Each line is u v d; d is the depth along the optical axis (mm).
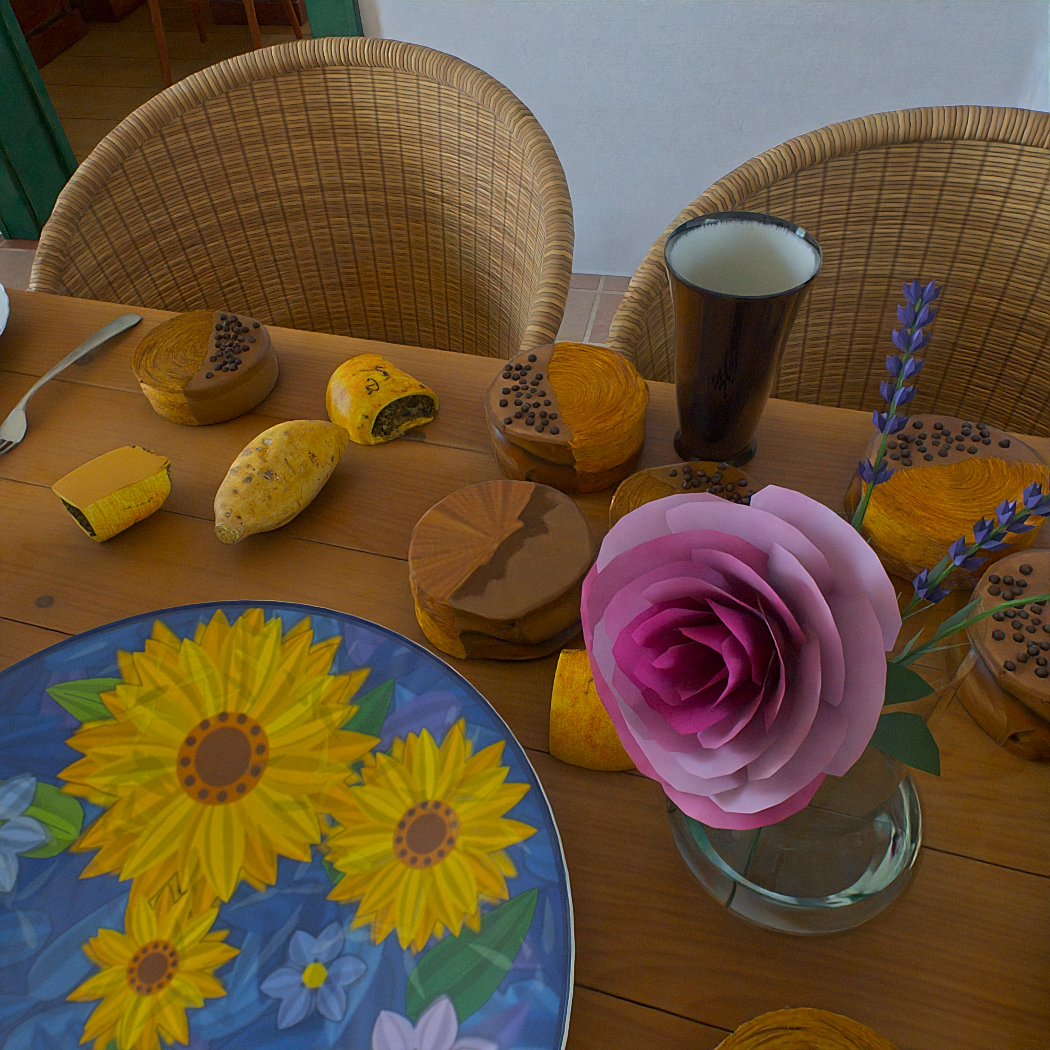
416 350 726
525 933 385
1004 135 827
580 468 592
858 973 405
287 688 484
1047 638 461
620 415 592
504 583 501
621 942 420
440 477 629
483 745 444
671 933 421
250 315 1210
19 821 451
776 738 238
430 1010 380
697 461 574
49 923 426
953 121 832
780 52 1730
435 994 384
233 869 439
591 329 2018
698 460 616
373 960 403
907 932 415
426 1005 382
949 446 553
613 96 1854
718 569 252
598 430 583
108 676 489
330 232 1172
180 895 432
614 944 419
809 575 228
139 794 465
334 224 1164
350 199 1143
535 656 518
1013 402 961
